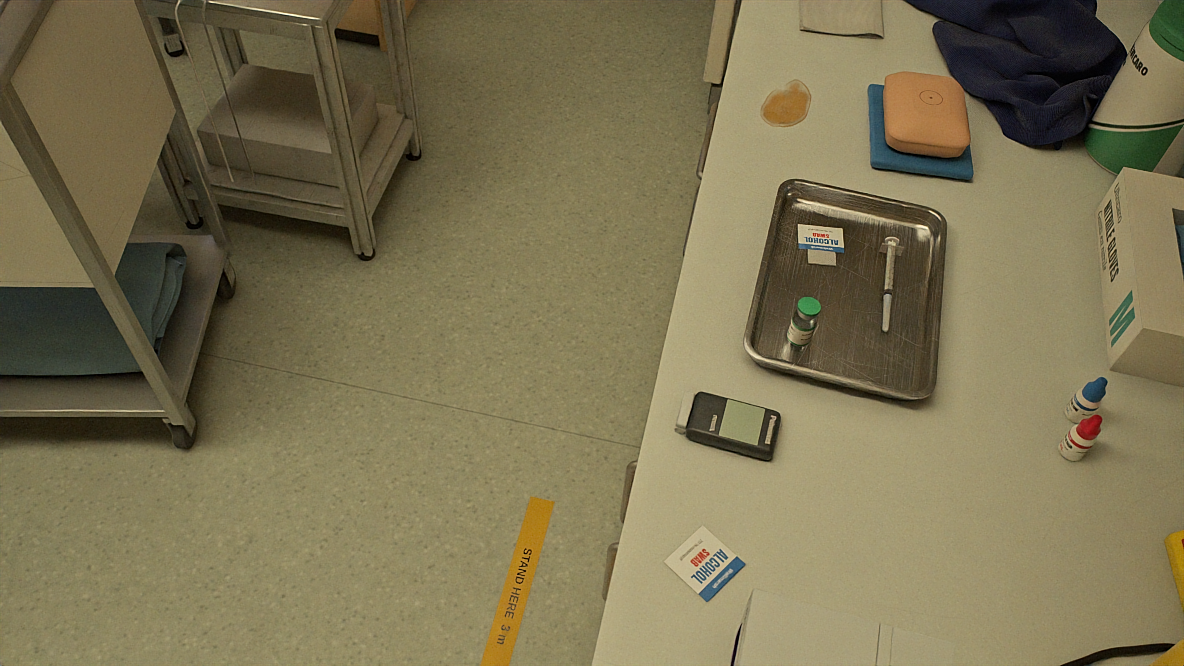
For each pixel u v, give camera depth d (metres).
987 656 0.784
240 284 2.153
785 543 0.838
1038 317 1.010
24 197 1.337
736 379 0.944
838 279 1.025
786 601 0.716
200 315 1.906
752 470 0.881
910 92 1.142
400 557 1.771
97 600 1.697
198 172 1.868
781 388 0.939
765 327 0.980
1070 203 1.119
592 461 1.914
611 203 2.363
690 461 0.884
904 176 1.135
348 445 1.912
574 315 2.141
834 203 1.090
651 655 0.772
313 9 1.720
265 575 1.739
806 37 1.297
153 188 2.326
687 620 0.791
